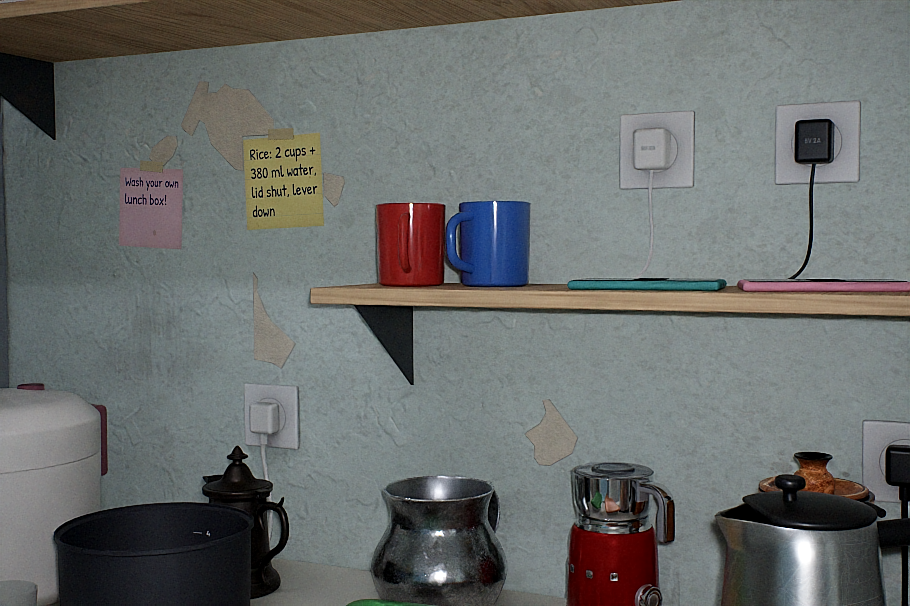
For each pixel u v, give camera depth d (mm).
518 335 1324
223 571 1101
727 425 1223
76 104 1599
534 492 1325
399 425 1399
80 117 1597
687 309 1045
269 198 1466
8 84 1537
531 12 1273
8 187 1663
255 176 1474
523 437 1328
